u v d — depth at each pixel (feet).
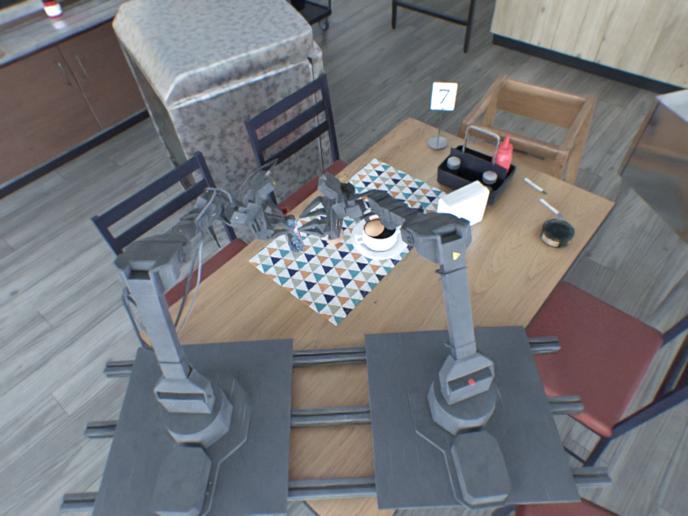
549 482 3.002
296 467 3.258
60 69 8.409
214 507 3.020
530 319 3.892
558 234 4.329
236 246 5.828
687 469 5.369
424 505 2.958
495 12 11.098
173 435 3.109
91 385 6.440
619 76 10.224
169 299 5.371
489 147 6.556
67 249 8.079
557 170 5.435
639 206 7.954
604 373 4.522
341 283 4.230
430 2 13.357
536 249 4.355
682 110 5.222
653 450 5.513
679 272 7.064
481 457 2.950
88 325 7.065
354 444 3.334
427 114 9.976
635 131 9.210
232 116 5.912
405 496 2.996
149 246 2.615
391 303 4.068
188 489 2.931
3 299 7.471
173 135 6.432
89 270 7.751
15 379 6.567
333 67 11.420
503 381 3.441
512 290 4.083
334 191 3.553
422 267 4.298
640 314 6.652
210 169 6.249
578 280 7.074
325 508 3.087
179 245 2.612
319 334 3.914
